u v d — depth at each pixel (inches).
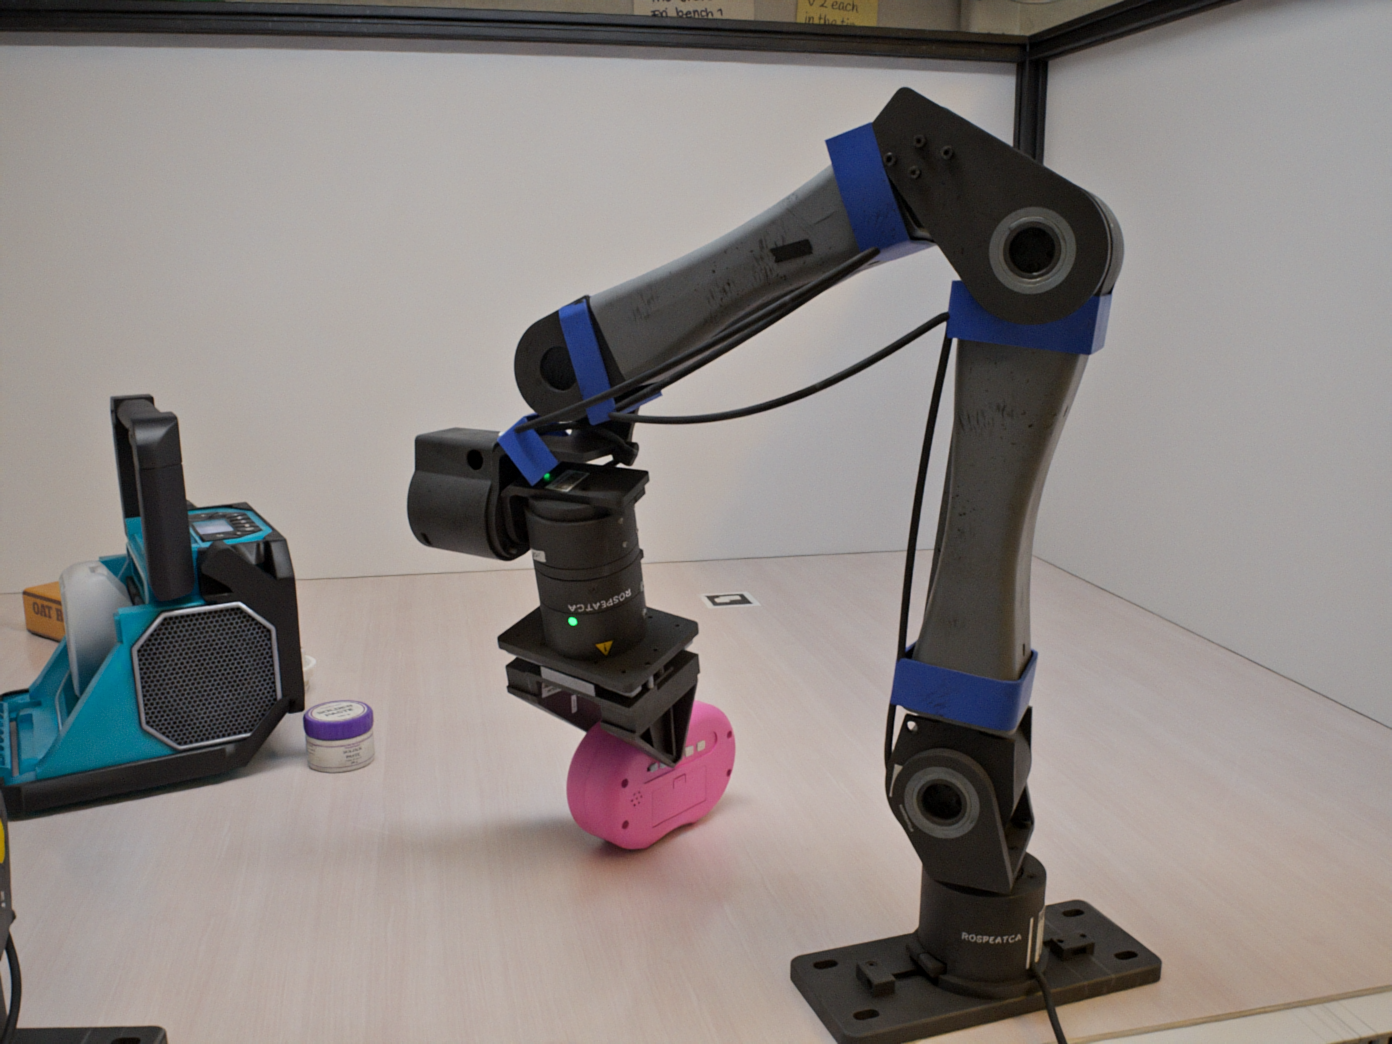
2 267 51.46
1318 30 40.19
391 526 57.32
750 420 59.95
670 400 58.90
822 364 60.13
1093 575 56.40
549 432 28.17
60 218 51.57
